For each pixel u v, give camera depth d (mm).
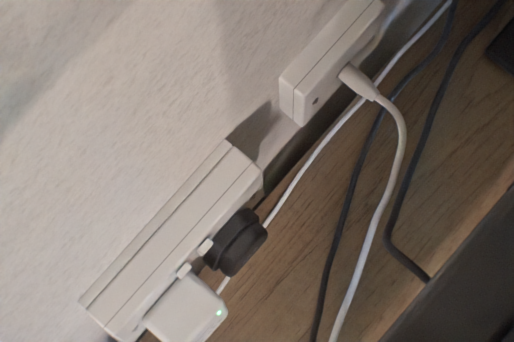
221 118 807
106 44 530
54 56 490
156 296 854
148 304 850
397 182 1053
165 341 857
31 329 785
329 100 1108
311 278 1038
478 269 568
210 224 843
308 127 1117
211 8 618
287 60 847
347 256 1041
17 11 432
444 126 1062
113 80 571
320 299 1002
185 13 589
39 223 635
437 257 1040
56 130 555
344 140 1061
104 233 765
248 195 873
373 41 930
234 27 678
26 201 592
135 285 836
